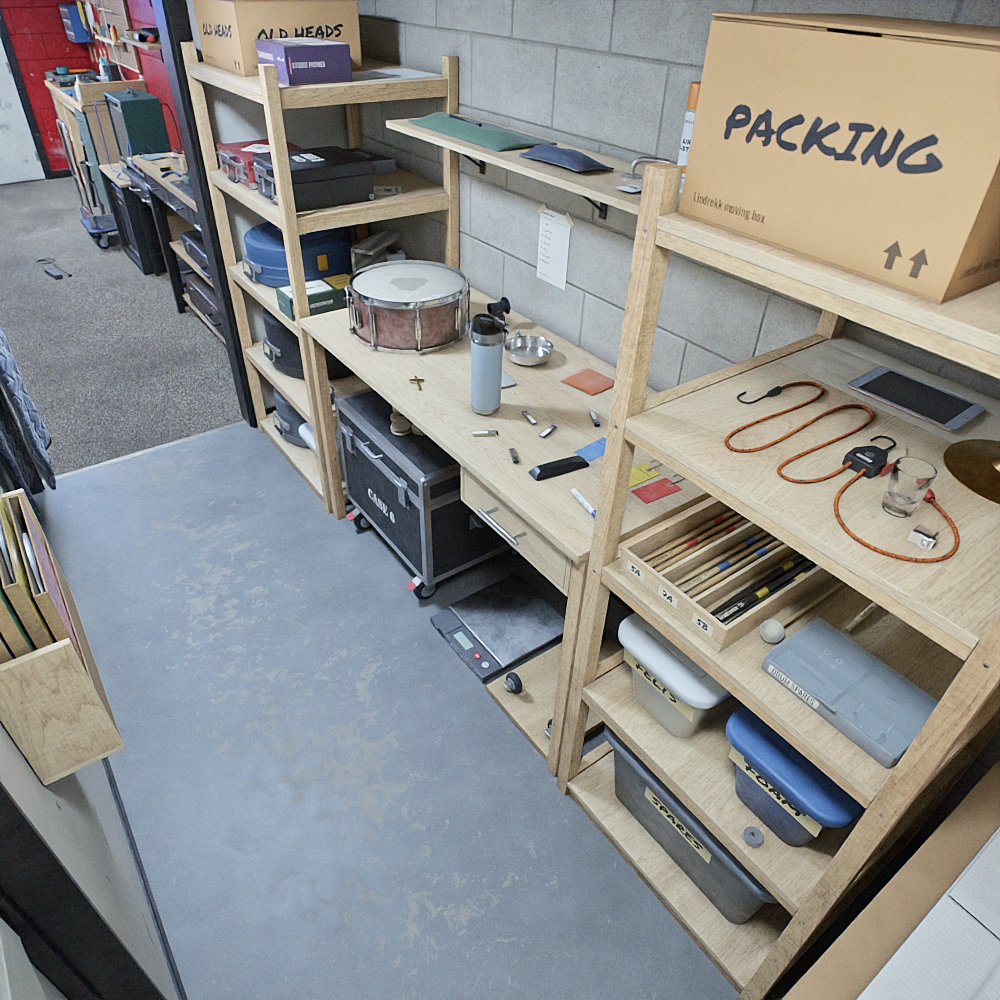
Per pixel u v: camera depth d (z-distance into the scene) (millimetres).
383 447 2249
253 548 2671
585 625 1522
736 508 1055
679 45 1566
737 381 1305
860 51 727
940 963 919
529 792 1921
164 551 2642
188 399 3537
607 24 1703
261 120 2691
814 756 1097
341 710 2111
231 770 1944
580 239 2041
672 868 1698
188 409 3460
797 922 1271
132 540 2686
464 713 2117
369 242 2563
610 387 1997
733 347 1733
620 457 1237
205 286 4043
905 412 1231
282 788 1907
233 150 2467
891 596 889
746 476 1062
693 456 1101
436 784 1931
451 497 2202
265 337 2871
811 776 1229
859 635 1270
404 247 2896
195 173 2669
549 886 1724
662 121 1673
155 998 1270
